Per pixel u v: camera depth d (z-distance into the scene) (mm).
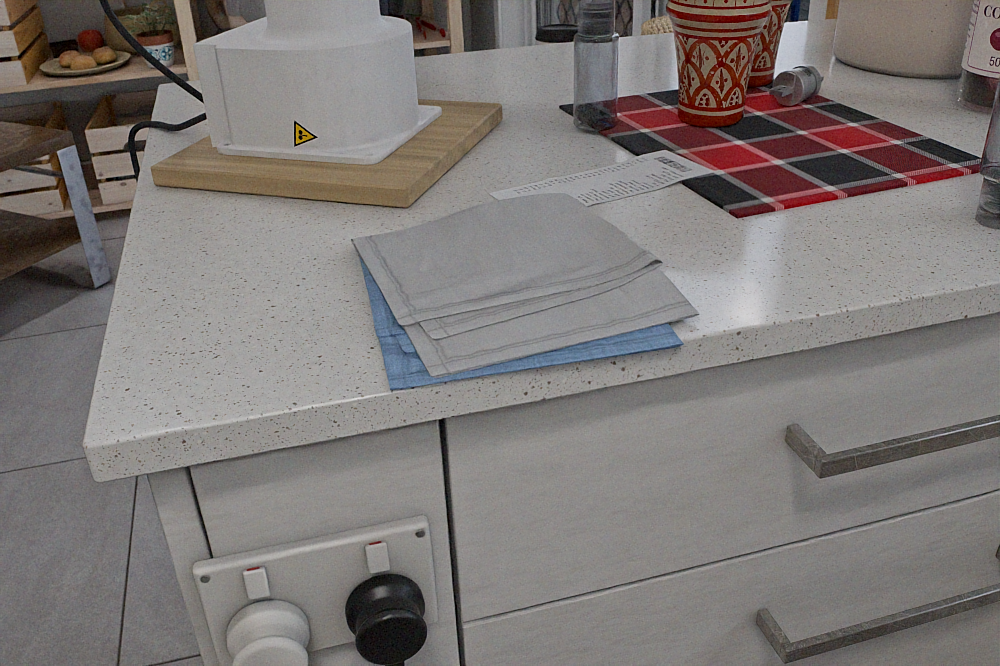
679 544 524
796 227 535
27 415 1976
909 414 525
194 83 895
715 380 471
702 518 519
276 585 445
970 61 716
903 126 698
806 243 515
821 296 459
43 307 2431
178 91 870
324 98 607
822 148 649
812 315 442
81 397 2032
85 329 2313
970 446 555
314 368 415
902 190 581
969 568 619
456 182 620
